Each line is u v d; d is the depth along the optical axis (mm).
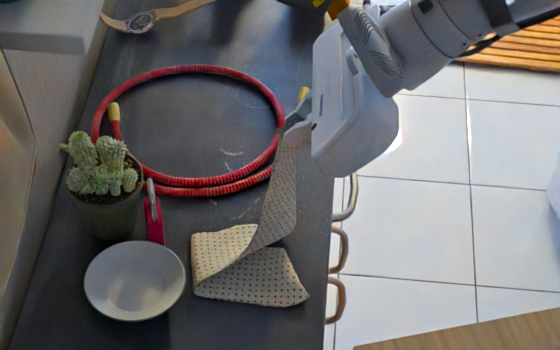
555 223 2358
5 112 715
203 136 1275
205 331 1080
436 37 914
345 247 1514
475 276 2252
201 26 1419
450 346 1177
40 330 1078
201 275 1104
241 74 1337
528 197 2411
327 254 1152
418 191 2419
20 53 1080
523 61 2706
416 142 2528
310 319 1092
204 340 1072
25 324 1083
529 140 2539
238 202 1202
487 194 2416
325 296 1114
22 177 719
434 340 1182
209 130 1282
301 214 1191
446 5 901
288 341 1073
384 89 899
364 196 2406
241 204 1200
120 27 1395
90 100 1316
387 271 2258
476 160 2490
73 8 751
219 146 1264
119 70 1355
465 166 2476
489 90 2660
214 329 1082
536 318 1205
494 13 891
